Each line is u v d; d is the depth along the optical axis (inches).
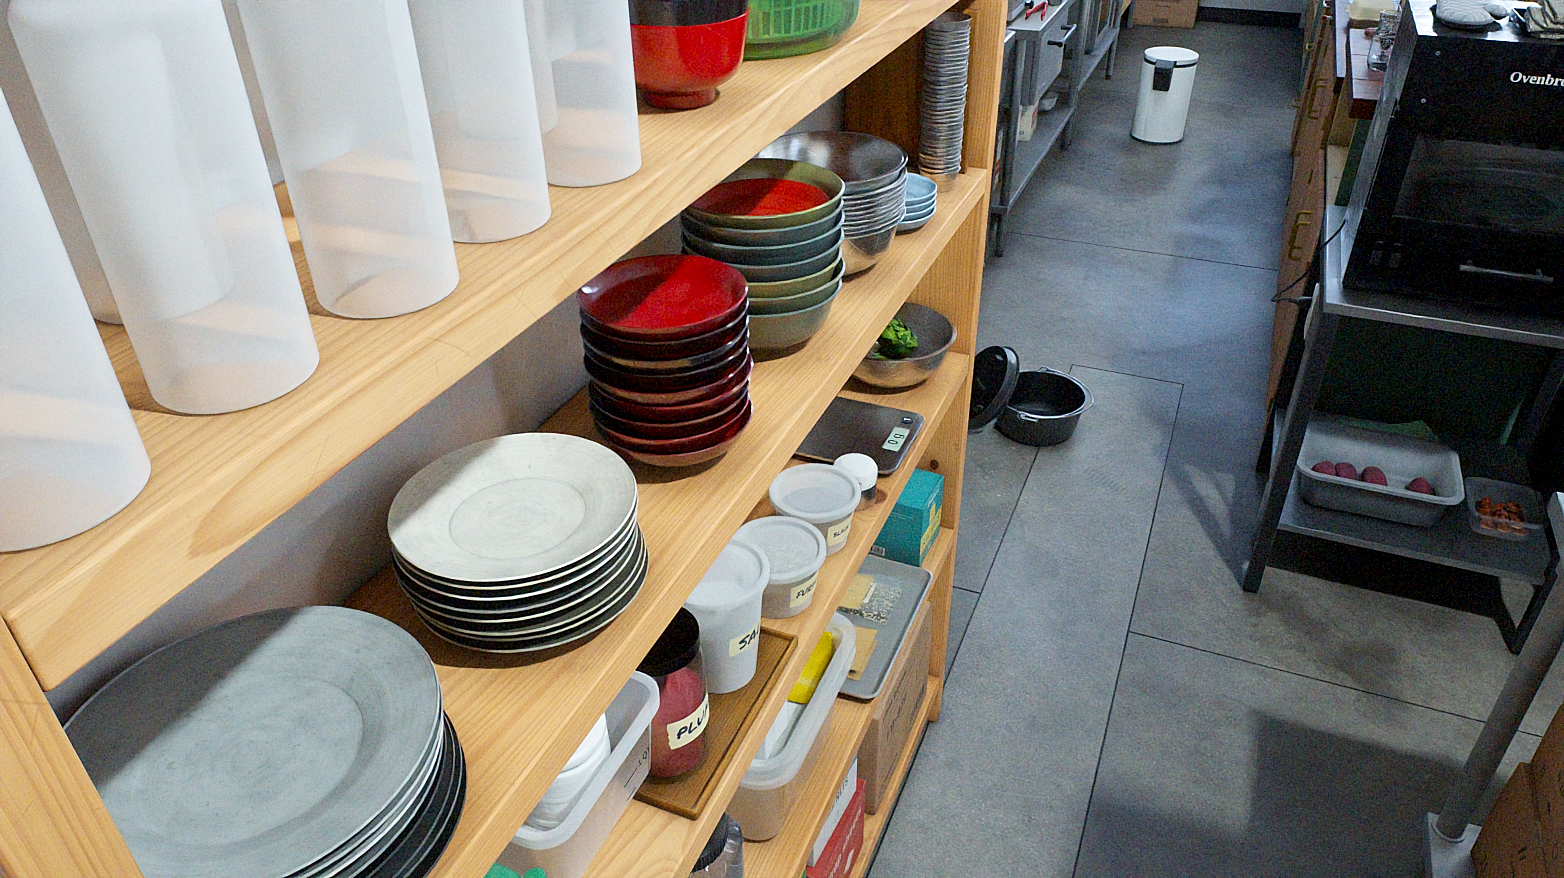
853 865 75.13
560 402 43.73
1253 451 126.92
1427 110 79.94
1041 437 126.81
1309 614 103.72
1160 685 96.37
